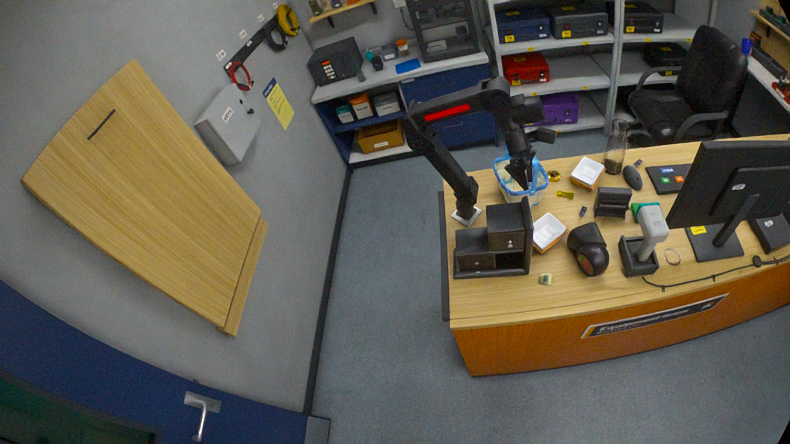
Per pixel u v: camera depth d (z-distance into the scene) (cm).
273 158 179.7
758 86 120.4
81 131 67.5
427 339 179.1
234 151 134.8
